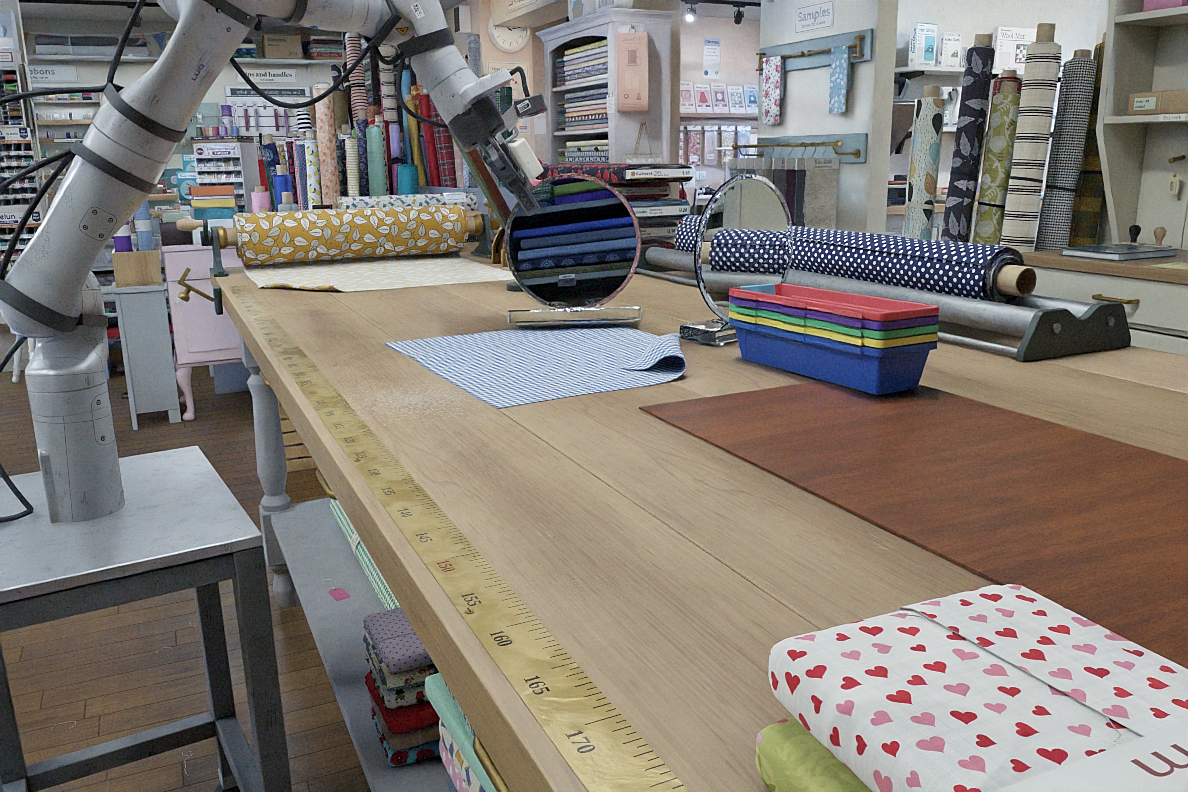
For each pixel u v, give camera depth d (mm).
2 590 987
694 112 9435
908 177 2962
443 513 660
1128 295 2217
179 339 4052
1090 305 1164
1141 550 572
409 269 2135
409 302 1643
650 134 5966
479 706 458
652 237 2114
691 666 458
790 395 957
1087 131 2719
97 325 1164
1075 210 2772
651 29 5807
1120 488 678
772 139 4996
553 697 432
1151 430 826
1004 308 1161
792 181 4559
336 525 2235
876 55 4255
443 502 683
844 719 322
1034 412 890
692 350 1199
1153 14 2325
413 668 1293
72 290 1096
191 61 1041
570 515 654
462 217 2304
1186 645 460
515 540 613
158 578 1075
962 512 639
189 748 1821
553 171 2309
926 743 300
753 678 446
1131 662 343
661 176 2001
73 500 1168
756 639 482
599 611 515
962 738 302
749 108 9716
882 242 1391
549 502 679
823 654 356
